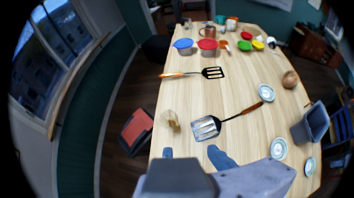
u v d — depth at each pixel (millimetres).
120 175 1067
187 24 901
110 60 1567
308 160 201
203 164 338
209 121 402
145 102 1574
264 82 454
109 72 1576
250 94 438
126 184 999
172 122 358
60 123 654
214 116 407
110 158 1202
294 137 276
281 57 524
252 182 51
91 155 1050
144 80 1810
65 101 761
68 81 766
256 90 442
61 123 669
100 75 1371
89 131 1114
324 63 1192
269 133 338
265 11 1272
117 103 1671
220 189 52
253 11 1380
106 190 938
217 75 519
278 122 347
